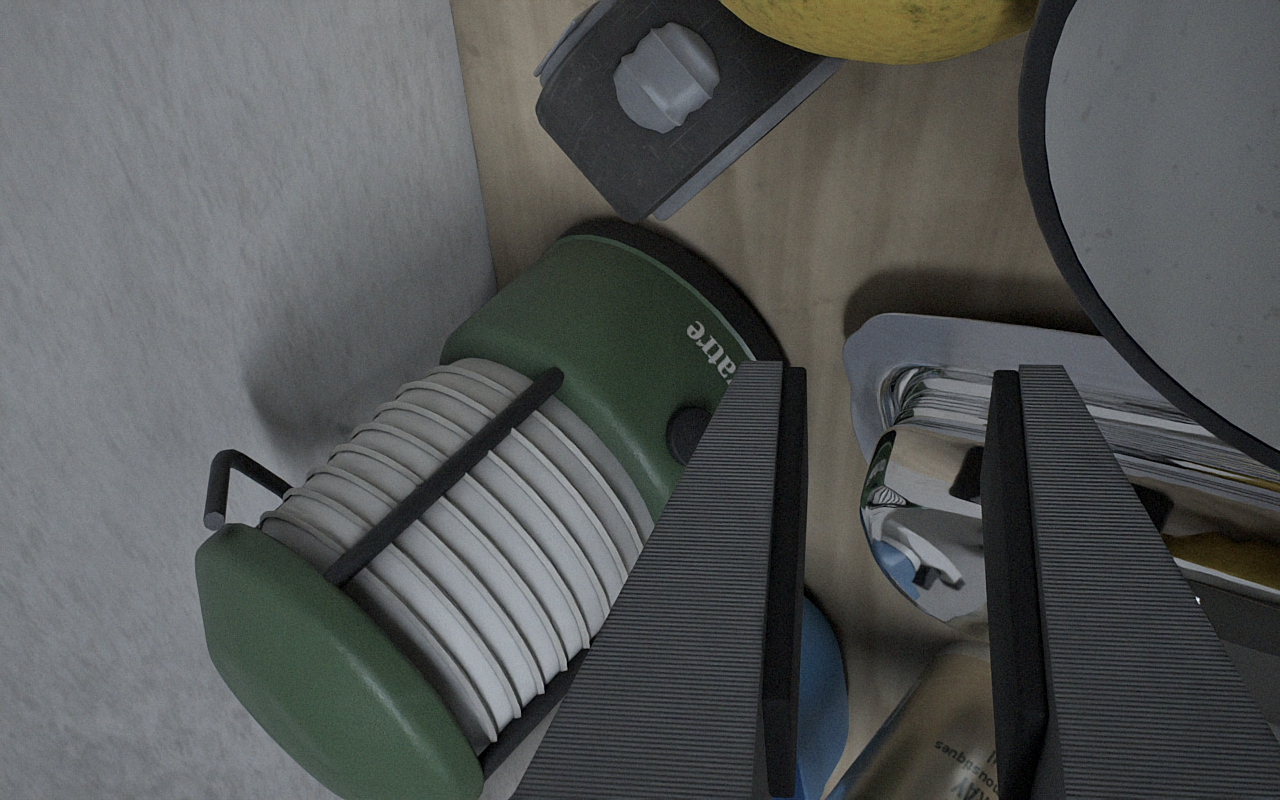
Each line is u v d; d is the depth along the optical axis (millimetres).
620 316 361
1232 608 259
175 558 413
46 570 372
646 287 367
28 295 321
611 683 93
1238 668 267
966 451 308
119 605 403
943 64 278
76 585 384
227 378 391
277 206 372
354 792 332
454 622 324
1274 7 203
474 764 327
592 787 88
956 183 296
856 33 188
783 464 108
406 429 349
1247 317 185
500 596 330
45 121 302
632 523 352
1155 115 185
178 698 450
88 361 346
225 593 325
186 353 373
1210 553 263
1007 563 101
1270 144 199
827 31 190
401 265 429
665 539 102
